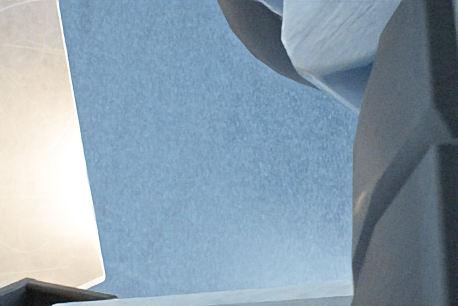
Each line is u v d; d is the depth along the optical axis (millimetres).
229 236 1847
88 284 523
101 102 1639
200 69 1783
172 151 1746
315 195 2003
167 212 1744
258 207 1896
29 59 489
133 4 1675
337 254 2057
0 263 483
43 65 495
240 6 80
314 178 1999
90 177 1631
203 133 1794
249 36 81
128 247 1689
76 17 1598
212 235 1819
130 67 1677
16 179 487
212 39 1799
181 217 1767
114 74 1655
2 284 484
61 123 504
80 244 515
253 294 305
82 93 1613
